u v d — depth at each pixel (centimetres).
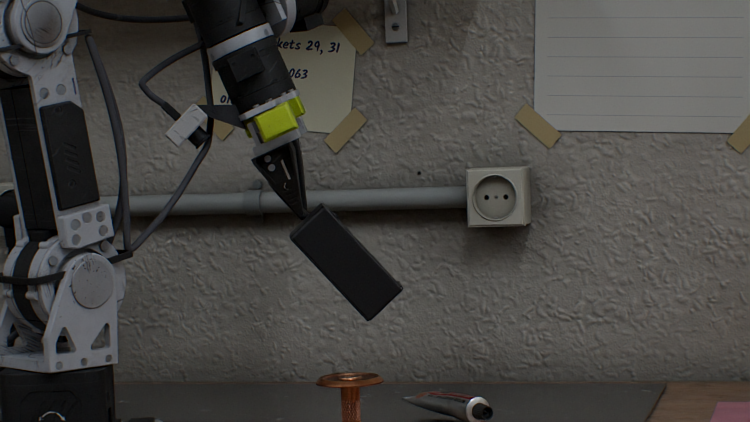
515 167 172.1
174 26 183.0
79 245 136.0
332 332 181.1
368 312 148.0
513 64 174.8
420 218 178.1
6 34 133.0
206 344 184.5
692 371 172.5
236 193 180.8
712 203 171.0
